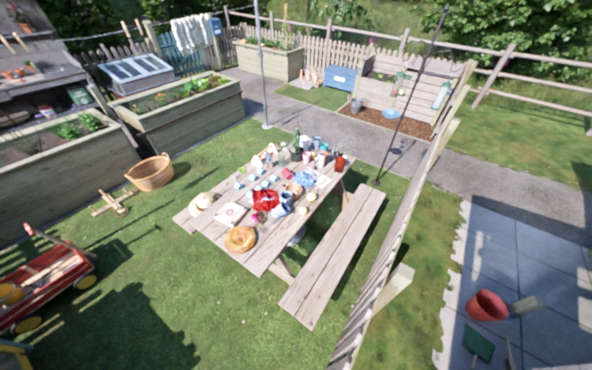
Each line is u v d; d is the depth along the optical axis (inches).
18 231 87.71
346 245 70.60
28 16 124.17
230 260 83.92
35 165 83.68
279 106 181.44
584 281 81.52
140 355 62.72
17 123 127.78
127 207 101.21
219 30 213.90
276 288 76.90
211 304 72.73
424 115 163.68
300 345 65.31
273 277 79.65
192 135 135.24
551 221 101.49
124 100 120.14
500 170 127.68
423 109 161.67
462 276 81.66
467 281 80.36
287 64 207.66
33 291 68.96
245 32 248.08
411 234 94.39
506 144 147.76
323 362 62.49
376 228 96.15
